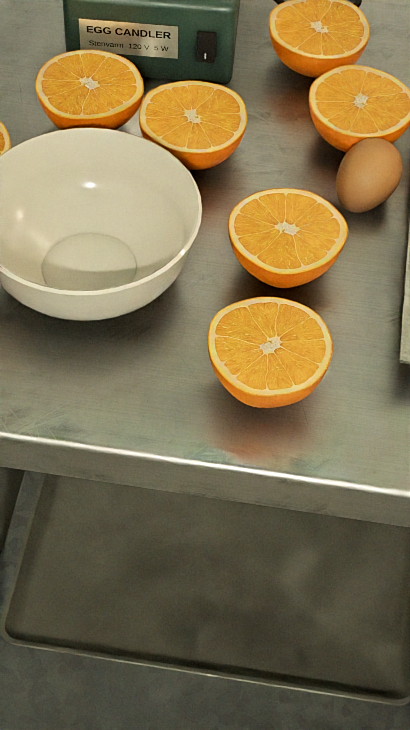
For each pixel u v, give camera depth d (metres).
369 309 0.844
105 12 0.930
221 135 0.889
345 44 0.956
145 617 1.396
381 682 1.359
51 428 0.776
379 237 0.885
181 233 0.836
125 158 0.855
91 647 1.372
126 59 0.936
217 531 1.466
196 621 1.396
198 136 0.888
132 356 0.813
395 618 1.406
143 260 0.849
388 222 0.894
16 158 0.837
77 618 1.393
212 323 0.783
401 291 0.855
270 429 0.781
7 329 0.823
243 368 0.763
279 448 0.773
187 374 0.805
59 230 0.864
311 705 1.342
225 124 0.896
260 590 1.422
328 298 0.849
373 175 0.870
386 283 0.859
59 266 0.849
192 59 0.958
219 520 1.476
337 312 0.841
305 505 0.782
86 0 0.924
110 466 0.781
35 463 0.792
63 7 0.933
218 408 0.790
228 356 0.768
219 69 0.964
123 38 0.947
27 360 0.808
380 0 1.052
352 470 0.765
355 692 1.349
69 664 1.361
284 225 0.838
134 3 0.923
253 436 0.778
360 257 0.873
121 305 0.780
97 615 1.396
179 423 0.782
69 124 0.900
